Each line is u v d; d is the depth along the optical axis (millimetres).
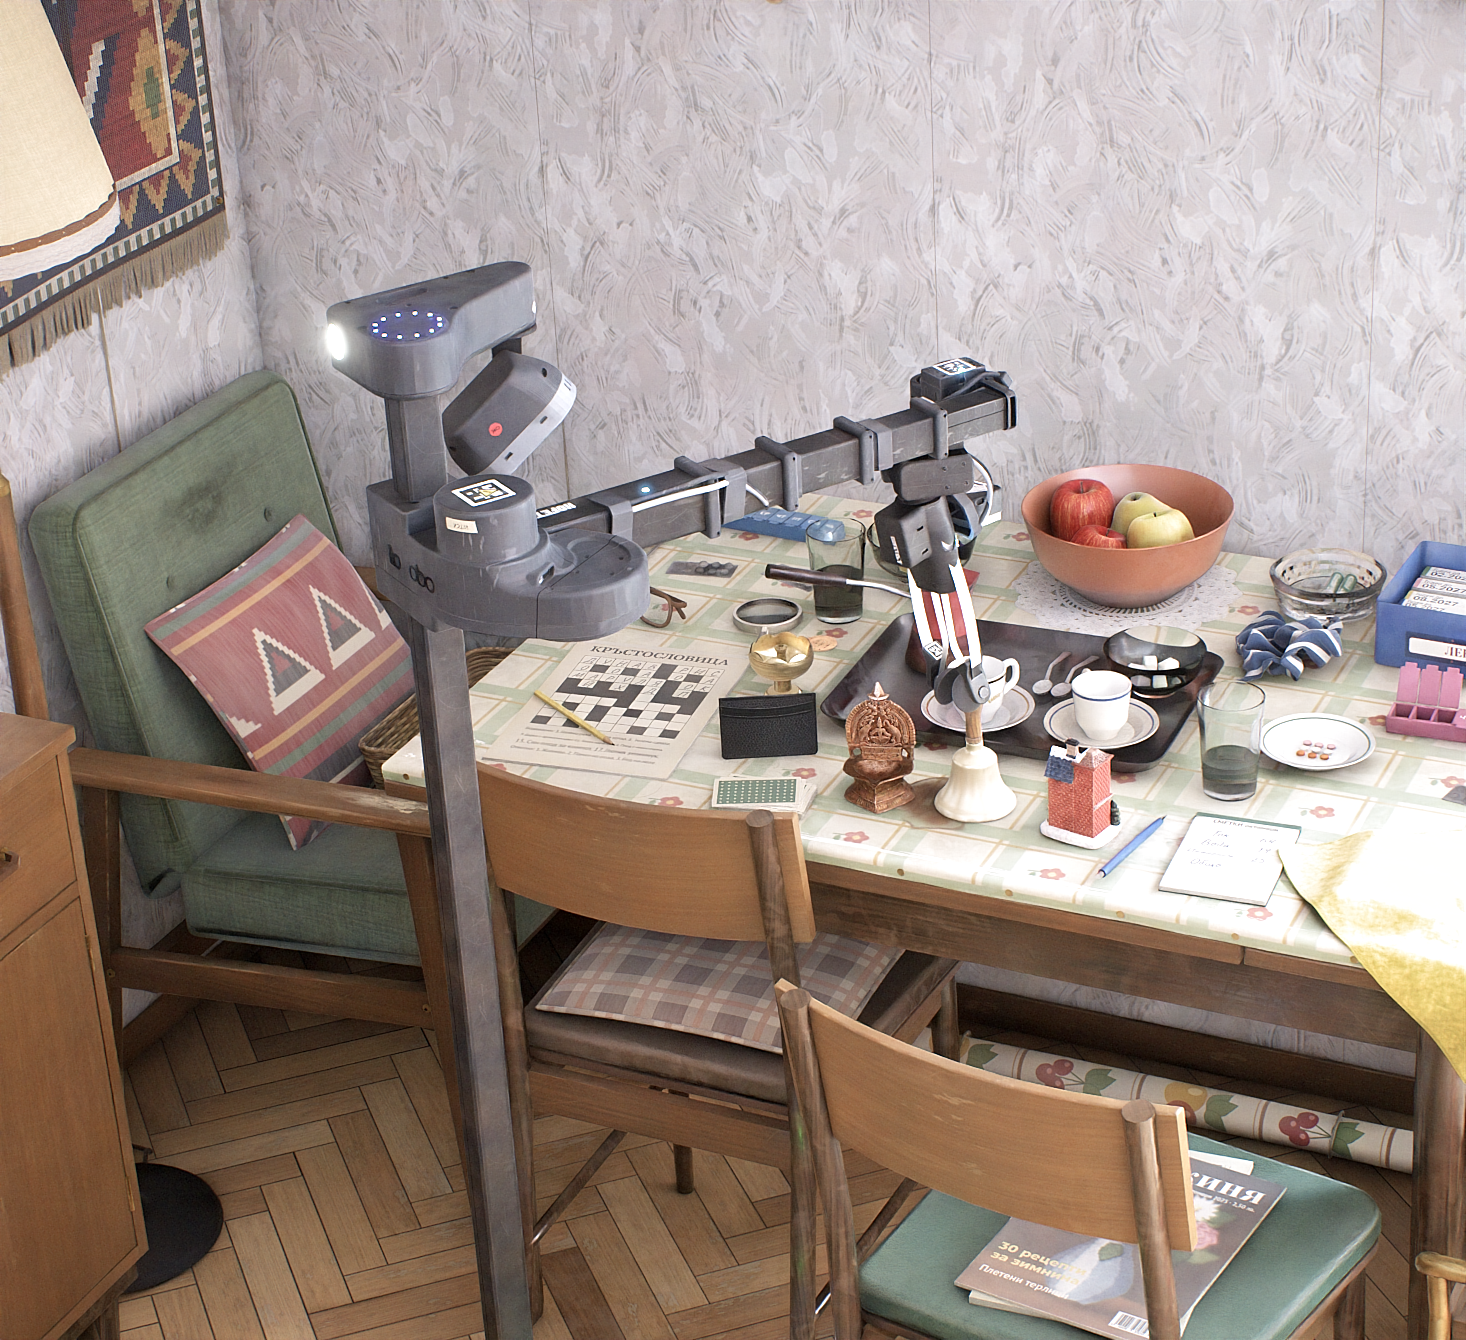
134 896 4264
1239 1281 3006
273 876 3923
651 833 3169
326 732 3989
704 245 3953
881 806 3246
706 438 4073
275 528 4154
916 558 3066
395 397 2648
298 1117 4171
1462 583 3525
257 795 3780
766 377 3994
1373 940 2962
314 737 3974
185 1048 4335
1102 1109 2656
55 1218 3535
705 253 3957
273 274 4272
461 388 4213
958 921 3215
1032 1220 2779
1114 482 3735
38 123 3261
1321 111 3525
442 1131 4123
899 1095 2786
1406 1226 3827
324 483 4386
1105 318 3750
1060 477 3716
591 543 2708
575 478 4192
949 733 3384
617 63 3898
